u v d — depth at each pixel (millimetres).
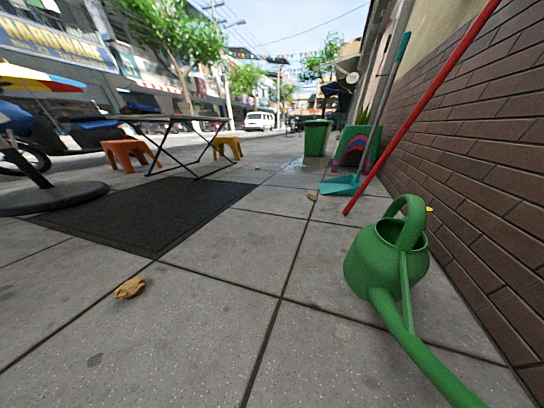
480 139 444
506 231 330
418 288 412
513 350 279
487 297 340
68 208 833
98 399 248
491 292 335
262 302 382
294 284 424
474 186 426
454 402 114
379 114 769
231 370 276
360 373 271
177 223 696
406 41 613
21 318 354
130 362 287
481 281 356
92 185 993
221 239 596
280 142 4044
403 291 245
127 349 304
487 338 315
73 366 283
